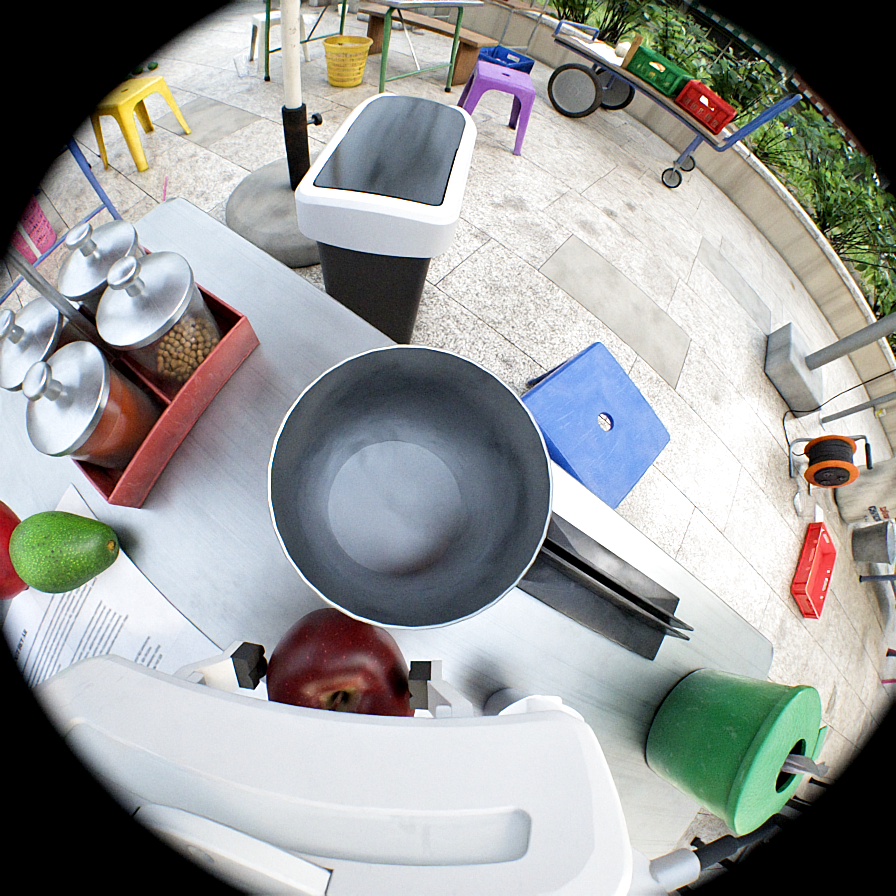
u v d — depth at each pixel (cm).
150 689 7.5
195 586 18.1
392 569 21.6
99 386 12.2
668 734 20.7
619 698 23.2
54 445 10.6
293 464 11.9
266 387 22.6
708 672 24.1
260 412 22.1
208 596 18.2
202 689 8.6
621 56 123.2
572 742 8.0
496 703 19.1
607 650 24.0
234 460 20.9
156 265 14.0
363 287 51.4
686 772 17.1
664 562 27.3
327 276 50.1
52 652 12.4
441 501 23.5
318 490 17.6
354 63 100.5
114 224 13.8
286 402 22.8
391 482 22.9
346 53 99.4
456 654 21.4
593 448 54.2
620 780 21.1
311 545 12.5
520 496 14.1
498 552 14.0
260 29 81.9
